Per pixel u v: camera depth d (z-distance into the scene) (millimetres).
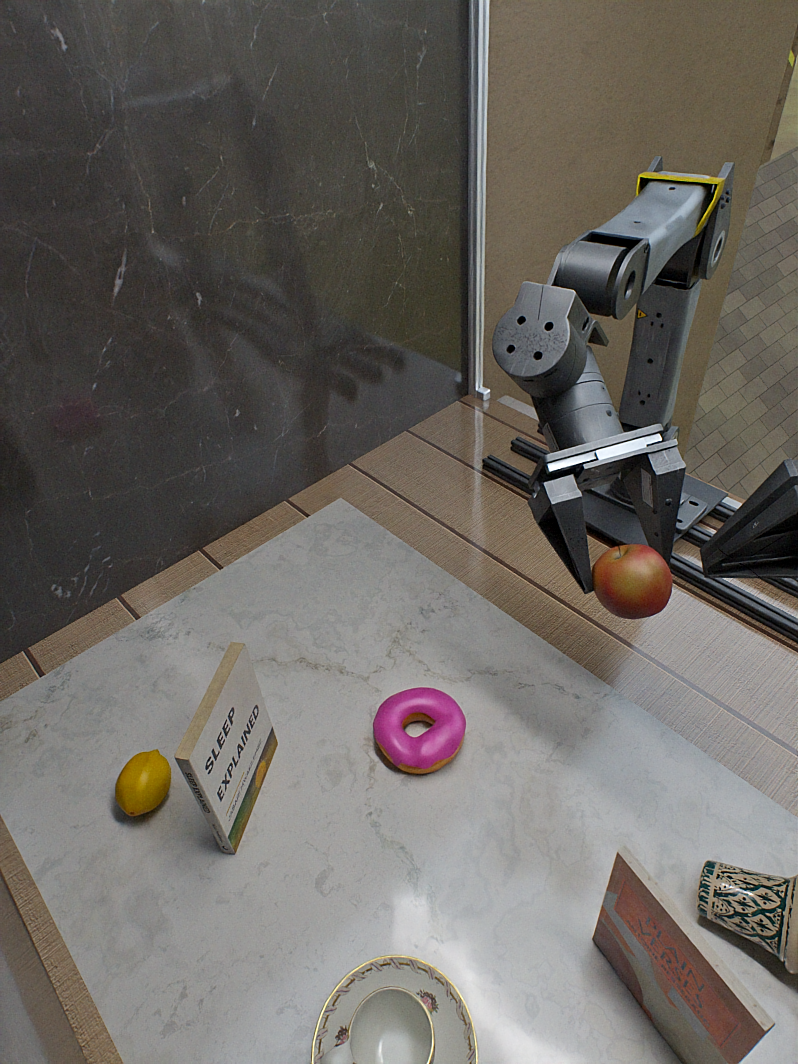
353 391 1152
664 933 528
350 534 1090
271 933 683
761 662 872
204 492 1043
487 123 1159
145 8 719
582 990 634
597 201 1446
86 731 862
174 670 920
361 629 949
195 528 1063
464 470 1189
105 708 885
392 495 1154
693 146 1583
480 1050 607
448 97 1013
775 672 860
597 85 1289
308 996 644
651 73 1373
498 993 636
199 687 898
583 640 913
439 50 968
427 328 1201
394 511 1124
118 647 955
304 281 990
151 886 723
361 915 689
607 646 903
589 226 1467
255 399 1027
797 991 625
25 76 680
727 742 797
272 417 1063
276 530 1109
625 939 595
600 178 1418
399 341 1170
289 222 933
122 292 829
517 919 678
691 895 684
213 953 675
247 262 918
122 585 1022
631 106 1379
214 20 766
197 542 1078
